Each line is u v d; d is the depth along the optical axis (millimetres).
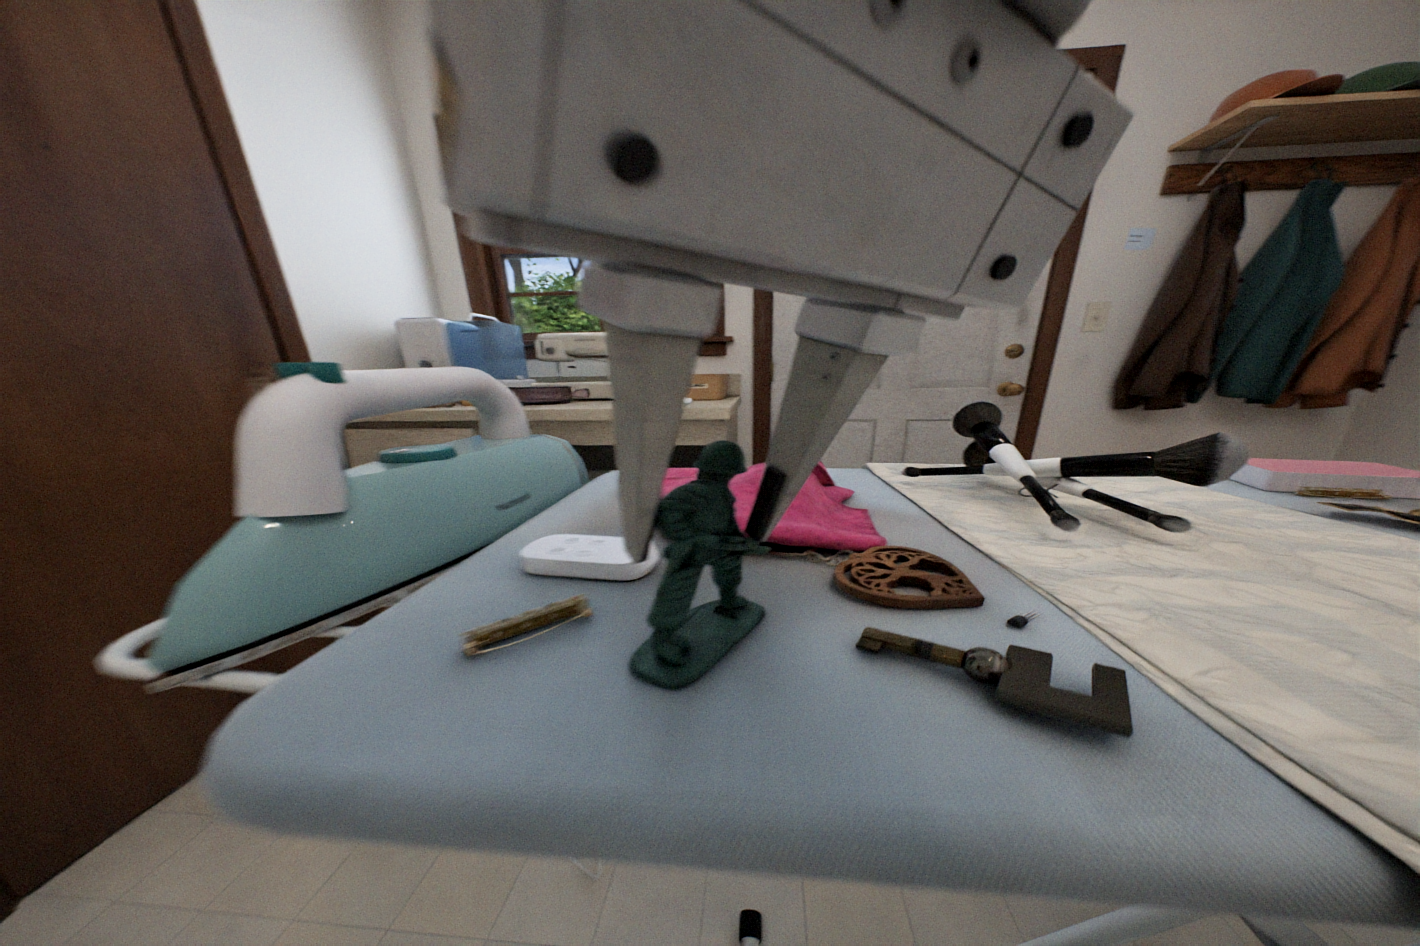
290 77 1149
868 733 116
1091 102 86
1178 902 86
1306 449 1617
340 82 1284
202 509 978
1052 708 113
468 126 51
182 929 703
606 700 129
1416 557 212
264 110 1090
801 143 66
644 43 52
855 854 91
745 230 70
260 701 130
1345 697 123
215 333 997
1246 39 1260
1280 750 106
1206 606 171
